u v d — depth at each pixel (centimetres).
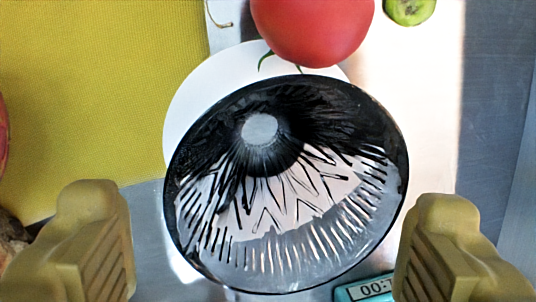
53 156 21.2
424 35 25.5
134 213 25.7
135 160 23.6
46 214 23.0
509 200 37.3
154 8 18.9
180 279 30.1
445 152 31.7
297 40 17.2
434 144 30.9
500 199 37.0
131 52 19.9
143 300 30.0
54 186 22.2
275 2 16.3
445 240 10.0
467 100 29.6
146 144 23.3
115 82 20.5
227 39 21.7
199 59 21.7
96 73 19.7
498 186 36.0
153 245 27.6
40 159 20.9
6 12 15.1
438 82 27.9
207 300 32.1
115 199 9.5
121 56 19.8
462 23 25.7
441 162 32.1
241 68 21.0
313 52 17.9
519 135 33.3
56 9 16.6
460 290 8.4
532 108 31.3
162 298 30.5
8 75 17.2
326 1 16.0
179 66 21.4
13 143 19.5
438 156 31.7
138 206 25.6
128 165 23.6
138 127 22.5
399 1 22.9
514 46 28.0
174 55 21.0
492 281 8.4
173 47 20.7
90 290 7.3
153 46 20.2
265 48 20.8
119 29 18.8
